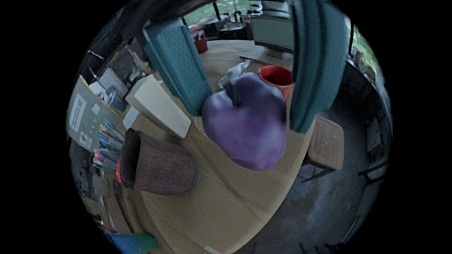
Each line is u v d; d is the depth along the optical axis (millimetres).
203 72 69
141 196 240
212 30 1501
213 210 202
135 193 247
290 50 323
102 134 197
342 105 1066
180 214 203
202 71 68
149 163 113
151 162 117
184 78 55
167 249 124
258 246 573
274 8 180
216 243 150
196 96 71
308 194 751
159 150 143
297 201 756
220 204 207
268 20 245
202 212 202
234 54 527
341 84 957
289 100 300
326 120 469
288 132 255
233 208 198
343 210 377
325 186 711
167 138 331
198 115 79
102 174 354
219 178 239
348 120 923
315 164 440
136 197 238
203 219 192
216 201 212
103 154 187
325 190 687
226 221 183
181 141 312
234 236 157
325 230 362
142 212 205
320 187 733
